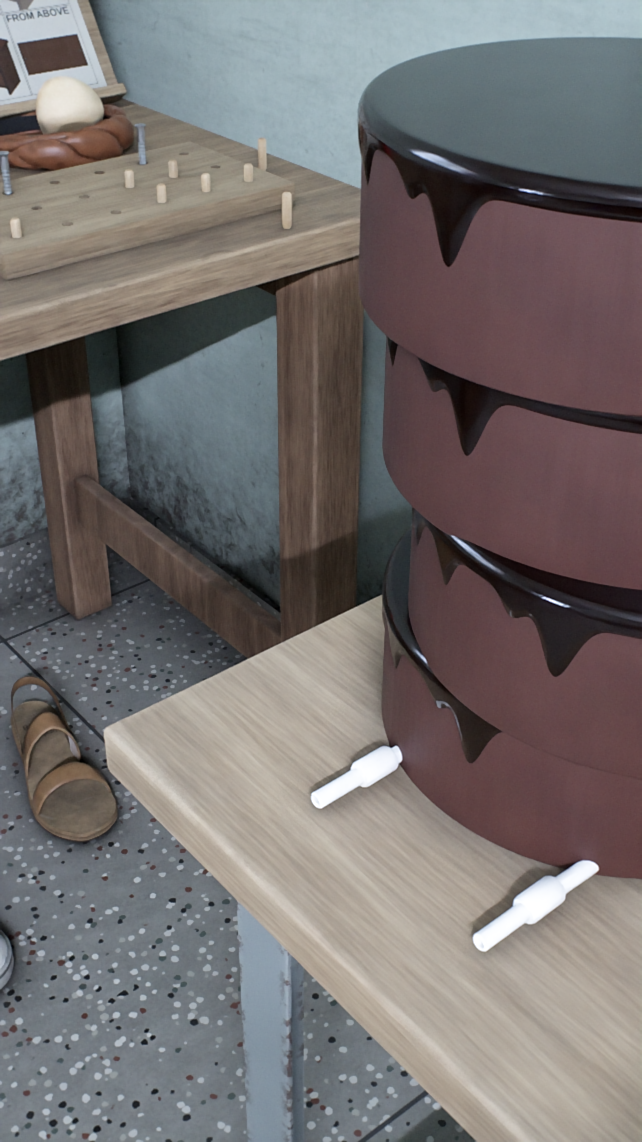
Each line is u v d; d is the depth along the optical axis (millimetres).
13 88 1343
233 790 490
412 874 456
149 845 1510
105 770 1615
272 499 1653
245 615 1509
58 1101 1234
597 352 348
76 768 1539
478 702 431
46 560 1910
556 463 374
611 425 359
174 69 1485
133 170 1152
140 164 1169
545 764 436
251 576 1767
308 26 1281
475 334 364
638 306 338
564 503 380
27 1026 1303
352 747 511
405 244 373
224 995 1337
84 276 998
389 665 496
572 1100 383
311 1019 1313
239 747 510
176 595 1633
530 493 384
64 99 1192
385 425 447
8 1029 1300
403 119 372
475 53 442
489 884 452
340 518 1308
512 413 375
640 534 377
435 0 1139
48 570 1921
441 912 442
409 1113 1226
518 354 358
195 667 1786
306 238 1084
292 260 1085
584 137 358
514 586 394
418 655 460
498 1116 380
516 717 420
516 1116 378
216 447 1718
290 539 1332
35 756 1610
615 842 445
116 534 1709
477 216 346
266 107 1379
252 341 1560
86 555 1827
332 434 1246
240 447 1669
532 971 422
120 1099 1236
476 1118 390
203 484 1781
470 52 443
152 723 522
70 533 1791
